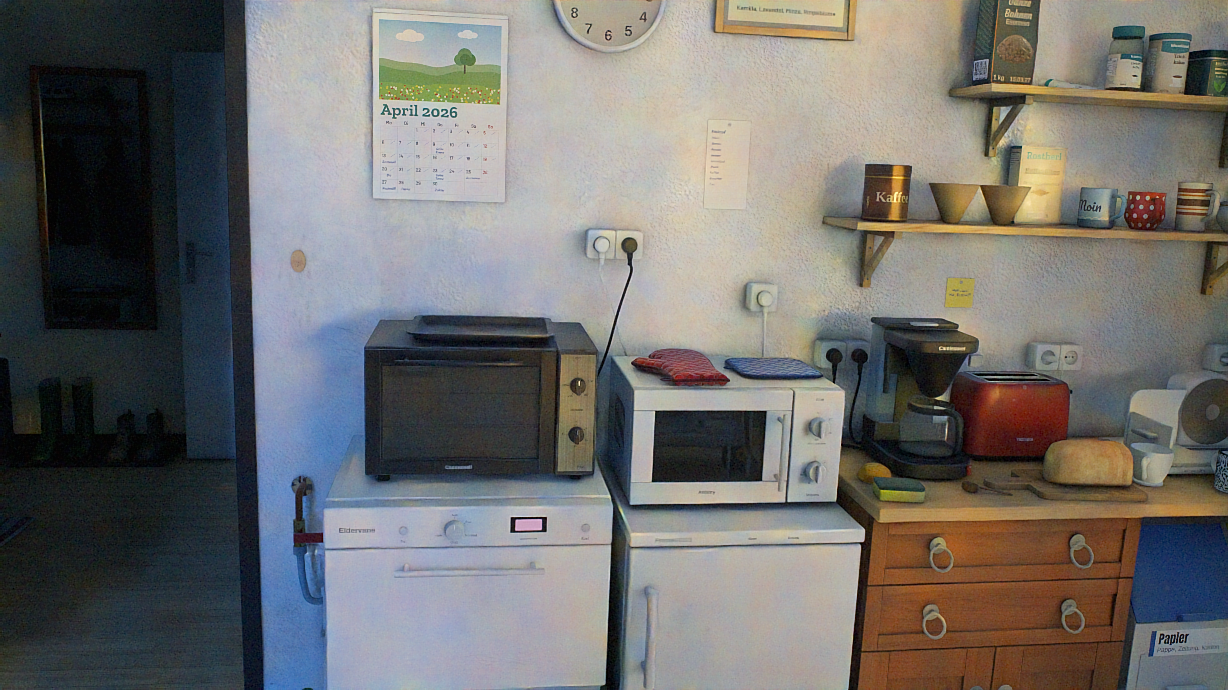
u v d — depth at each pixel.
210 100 4.554
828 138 2.340
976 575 2.043
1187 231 2.355
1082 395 2.561
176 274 4.933
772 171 2.335
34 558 3.621
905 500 1.995
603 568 1.887
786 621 1.963
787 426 1.966
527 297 2.307
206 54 4.516
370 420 1.885
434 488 1.911
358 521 1.797
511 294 2.300
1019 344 2.509
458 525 1.804
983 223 2.334
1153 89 2.328
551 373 1.919
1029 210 2.374
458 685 1.888
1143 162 2.467
